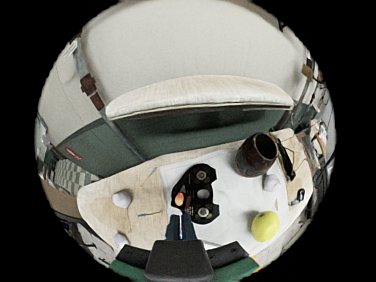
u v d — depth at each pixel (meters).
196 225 0.150
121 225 0.138
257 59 0.165
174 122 0.359
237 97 0.129
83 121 0.240
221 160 0.240
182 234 0.053
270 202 0.142
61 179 0.821
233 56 0.173
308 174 0.119
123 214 0.161
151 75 0.204
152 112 0.151
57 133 0.186
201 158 0.249
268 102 0.139
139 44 0.126
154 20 0.079
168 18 0.081
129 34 0.093
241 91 0.130
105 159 0.517
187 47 0.156
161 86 0.155
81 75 0.084
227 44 0.145
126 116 0.141
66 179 0.897
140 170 0.241
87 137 0.316
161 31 0.111
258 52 0.143
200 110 0.153
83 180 1.006
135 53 0.143
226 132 0.463
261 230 0.074
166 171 0.235
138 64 0.170
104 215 0.145
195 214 0.142
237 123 0.416
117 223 0.139
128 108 0.134
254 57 0.162
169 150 0.521
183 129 0.399
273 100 0.133
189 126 0.389
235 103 0.135
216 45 0.151
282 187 0.152
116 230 0.124
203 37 0.134
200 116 0.353
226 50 0.161
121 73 0.173
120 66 0.157
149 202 0.189
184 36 0.130
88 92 0.125
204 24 0.101
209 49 0.162
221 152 0.254
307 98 0.238
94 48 0.073
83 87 0.106
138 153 0.389
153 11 0.053
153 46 0.141
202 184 0.176
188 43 0.147
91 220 0.114
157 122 0.345
